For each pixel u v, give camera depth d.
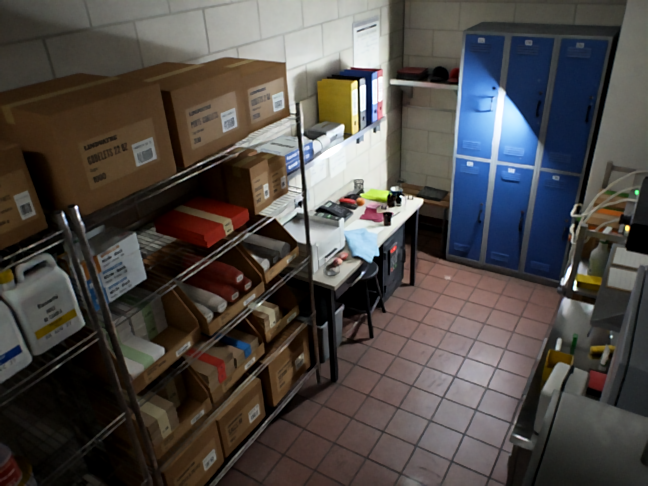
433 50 4.193
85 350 2.074
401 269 4.124
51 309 1.656
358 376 3.382
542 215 3.896
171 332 2.338
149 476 2.158
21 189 1.489
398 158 4.746
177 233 2.277
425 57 4.251
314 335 3.135
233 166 2.374
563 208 3.793
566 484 0.790
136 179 1.771
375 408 3.149
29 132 1.560
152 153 1.801
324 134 3.214
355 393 3.259
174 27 2.325
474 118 3.833
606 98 3.317
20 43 1.795
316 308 3.608
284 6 2.926
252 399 2.745
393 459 2.840
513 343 3.587
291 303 3.032
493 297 4.043
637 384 0.977
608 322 1.467
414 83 4.097
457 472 2.756
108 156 1.660
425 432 2.984
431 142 4.557
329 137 3.237
